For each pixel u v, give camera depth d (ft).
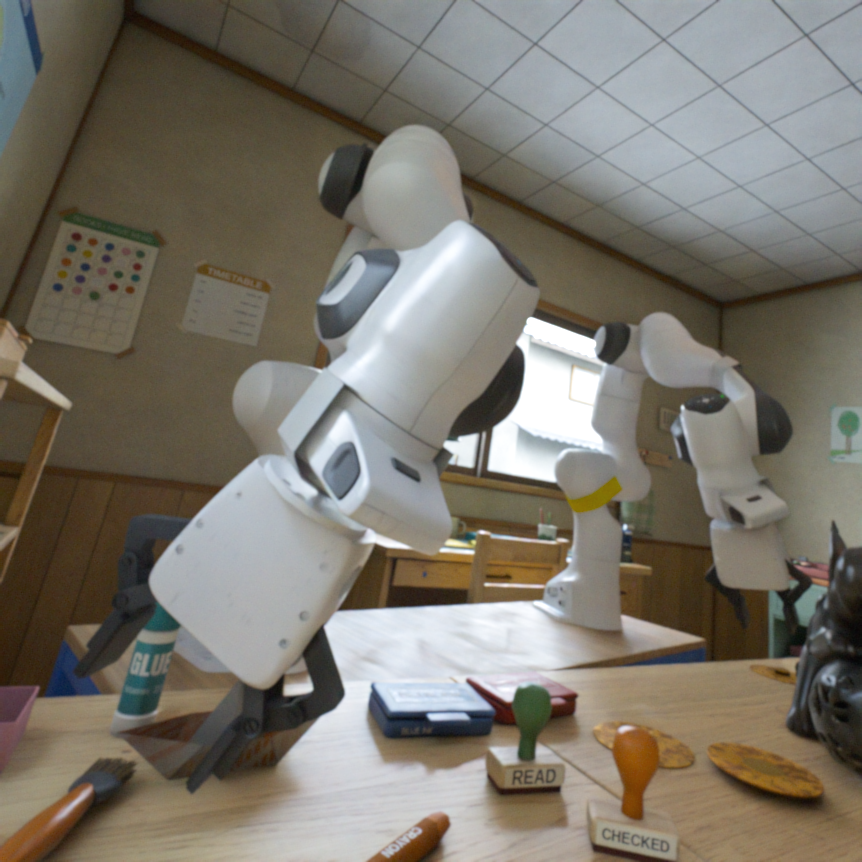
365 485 0.849
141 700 1.288
